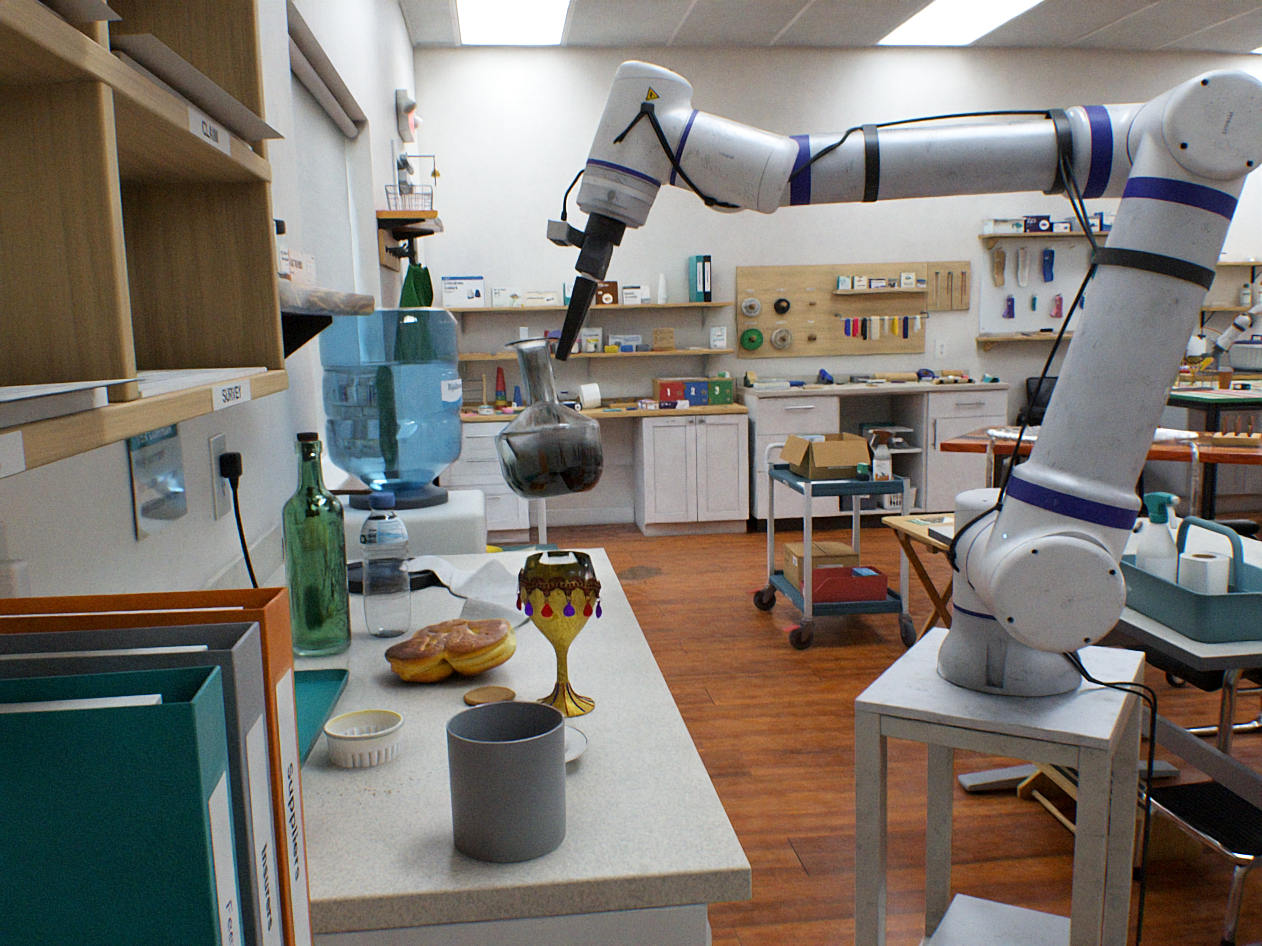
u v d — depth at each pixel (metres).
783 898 2.499
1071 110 1.486
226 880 0.477
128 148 0.478
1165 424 7.040
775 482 6.585
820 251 6.983
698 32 6.390
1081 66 6.978
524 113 6.673
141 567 1.305
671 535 6.668
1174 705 3.641
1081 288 1.409
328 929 0.848
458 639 1.345
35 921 0.443
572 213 6.789
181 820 0.444
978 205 7.043
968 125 1.503
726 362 7.027
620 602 1.693
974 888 2.521
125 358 0.362
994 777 3.029
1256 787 2.229
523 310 6.751
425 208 4.533
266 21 2.190
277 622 0.603
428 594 1.777
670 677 4.028
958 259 7.082
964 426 6.653
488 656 1.319
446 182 6.686
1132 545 2.757
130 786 0.440
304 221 3.042
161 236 0.599
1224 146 1.287
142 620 0.578
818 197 1.535
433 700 1.277
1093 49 6.966
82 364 0.360
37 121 0.347
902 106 6.900
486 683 1.331
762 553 6.100
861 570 4.468
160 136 0.451
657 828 0.944
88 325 0.358
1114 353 1.358
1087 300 1.407
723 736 3.456
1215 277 7.278
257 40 0.592
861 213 6.974
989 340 6.977
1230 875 2.529
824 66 6.814
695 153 1.383
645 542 6.476
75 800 0.438
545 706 0.955
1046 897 2.472
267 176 0.599
